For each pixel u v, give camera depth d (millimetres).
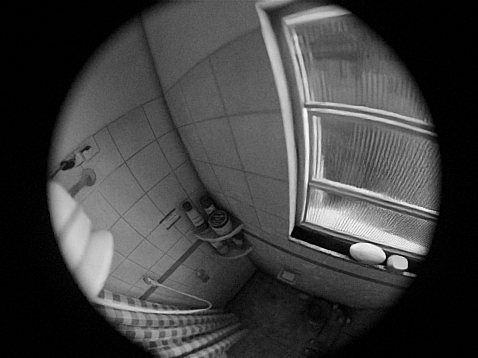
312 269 500
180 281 591
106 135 243
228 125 280
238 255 743
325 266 403
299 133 241
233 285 1161
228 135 301
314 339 554
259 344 667
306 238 390
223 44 151
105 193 272
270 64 140
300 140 249
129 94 265
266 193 350
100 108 199
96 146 221
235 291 1258
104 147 247
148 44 220
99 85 165
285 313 955
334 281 449
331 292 611
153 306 364
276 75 152
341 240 330
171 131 443
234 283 1165
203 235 627
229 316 868
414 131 77
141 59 235
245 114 234
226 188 481
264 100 191
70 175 156
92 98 163
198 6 93
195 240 653
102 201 263
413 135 82
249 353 576
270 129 223
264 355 531
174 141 466
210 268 797
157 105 362
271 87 168
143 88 297
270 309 1051
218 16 106
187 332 323
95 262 64
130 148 329
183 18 122
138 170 371
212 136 341
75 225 59
